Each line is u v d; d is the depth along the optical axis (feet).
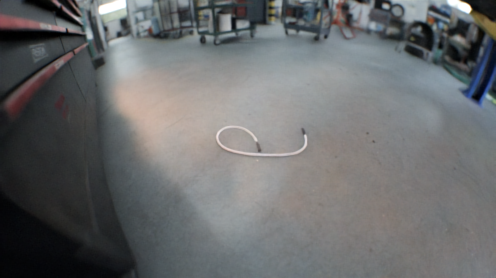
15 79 0.265
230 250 1.213
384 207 1.401
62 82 0.895
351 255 1.106
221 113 2.689
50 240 0.267
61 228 0.312
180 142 2.191
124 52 8.282
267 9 12.229
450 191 1.346
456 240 0.867
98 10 11.083
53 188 0.384
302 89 3.322
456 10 8.431
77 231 0.393
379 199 1.480
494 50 2.293
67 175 0.547
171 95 3.231
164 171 1.820
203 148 2.109
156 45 8.228
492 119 2.857
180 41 8.221
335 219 1.383
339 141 2.177
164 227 1.324
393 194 1.497
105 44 13.675
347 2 18.550
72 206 0.463
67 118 0.821
